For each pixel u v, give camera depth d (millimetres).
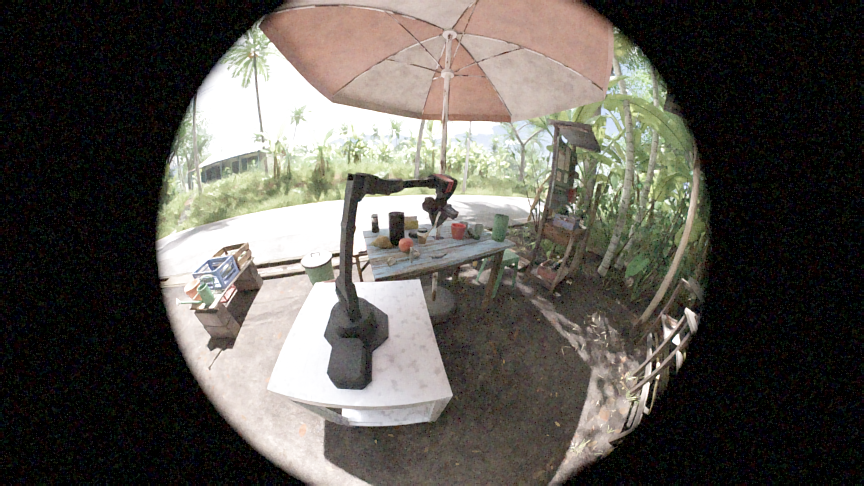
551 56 441
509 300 1499
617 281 1483
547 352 880
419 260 822
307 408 217
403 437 416
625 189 1235
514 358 889
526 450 278
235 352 449
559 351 860
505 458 266
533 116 1094
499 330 1152
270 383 164
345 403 202
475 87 1094
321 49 388
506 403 587
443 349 1000
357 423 388
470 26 451
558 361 781
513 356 906
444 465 272
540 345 955
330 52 448
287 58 283
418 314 498
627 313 969
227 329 500
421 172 10610
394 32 479
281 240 2266
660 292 492
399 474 209
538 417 449
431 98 1354
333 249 2169
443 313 1204
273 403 329
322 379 238
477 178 13379
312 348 308
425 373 308
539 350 914
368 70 813
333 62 547
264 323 829
